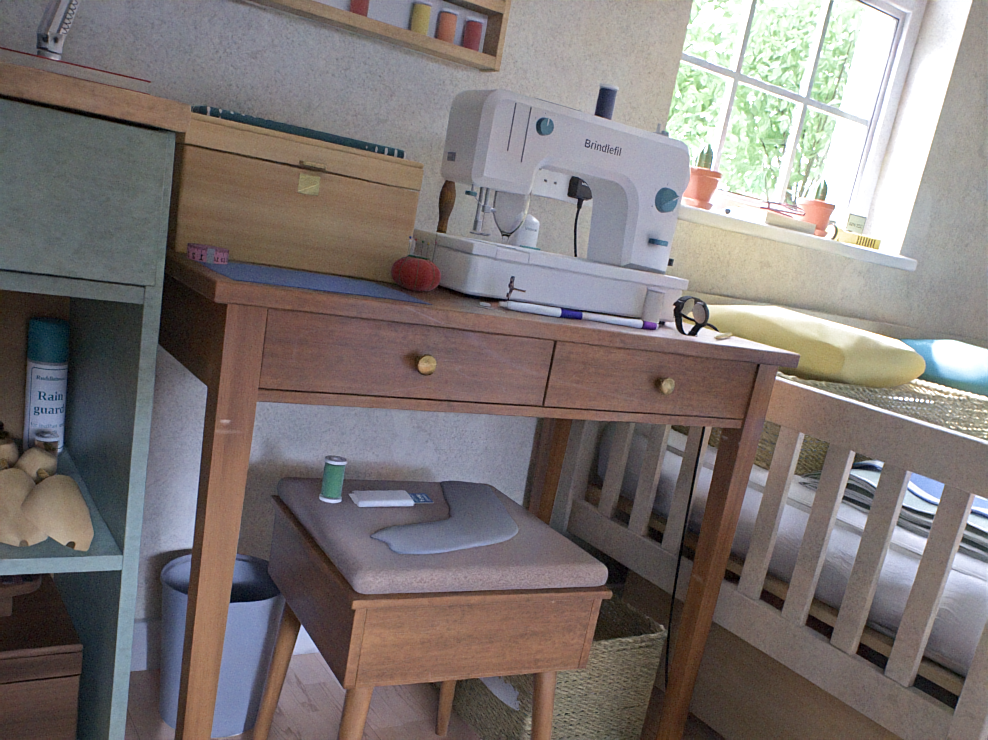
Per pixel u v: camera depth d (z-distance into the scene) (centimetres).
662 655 183.0
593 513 188.9
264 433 160.8
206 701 109.3
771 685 160.6
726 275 206.3
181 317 112.9
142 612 159.5
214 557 104.0
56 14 110.8
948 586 129.5
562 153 131.5
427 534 116.9
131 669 160.0
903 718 131.5
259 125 115.1
